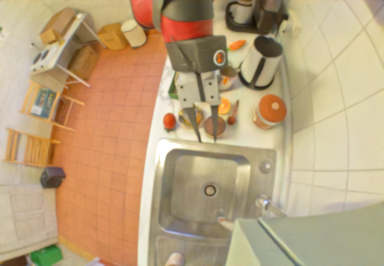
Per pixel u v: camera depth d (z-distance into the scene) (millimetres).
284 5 539
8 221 709
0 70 697
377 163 156
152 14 194
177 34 193
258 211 569
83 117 1781
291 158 551
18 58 912
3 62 704
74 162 1674
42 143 1477
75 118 1797
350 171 235
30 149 1293
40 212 1270
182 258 534
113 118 1721
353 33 186
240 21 686
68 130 1776
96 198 1558
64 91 1884
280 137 620
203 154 730
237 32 737
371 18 110
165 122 618
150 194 627
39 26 1029
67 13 1089
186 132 663
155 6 171
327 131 344
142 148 1615
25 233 910
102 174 1605
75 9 1247
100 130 1712
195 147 645
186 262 556
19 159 1159
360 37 168
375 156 164
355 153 226
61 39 1132
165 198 685
